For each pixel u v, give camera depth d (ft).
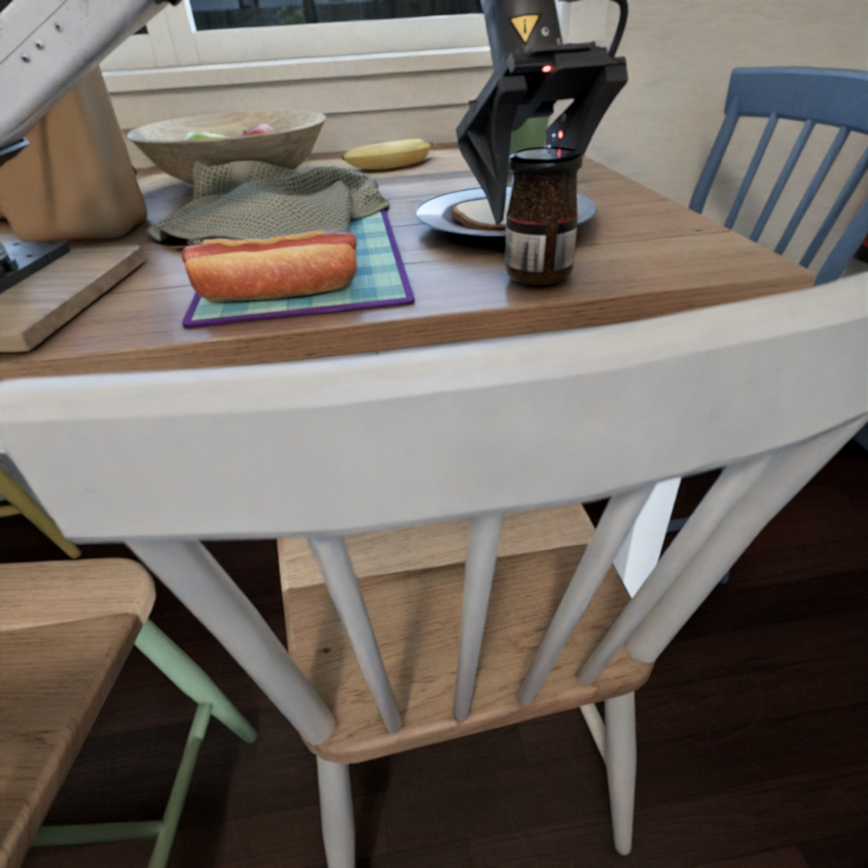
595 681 1.742
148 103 3.432
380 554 2.197
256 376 0.618
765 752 2.946
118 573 2.185
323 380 0.608
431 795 2.861
